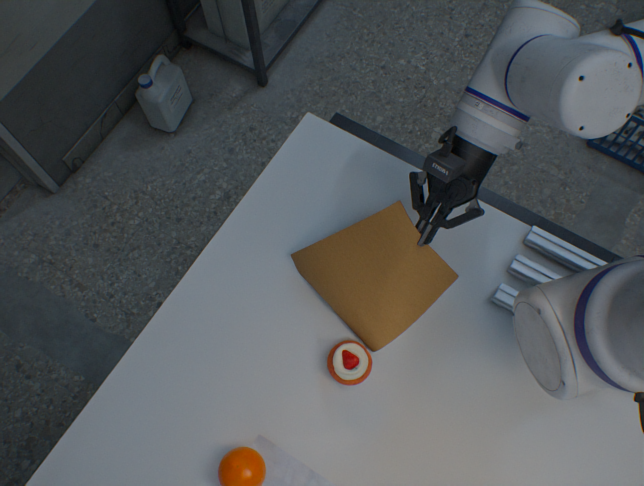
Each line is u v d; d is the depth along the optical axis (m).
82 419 1.037
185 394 1.046
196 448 1.012
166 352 1.076
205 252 1.145
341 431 1.014
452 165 0.804
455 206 0.896
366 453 0.999
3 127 1.853
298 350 1.068
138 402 1.044
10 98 1.822
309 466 0.995
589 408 1.013
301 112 2.310
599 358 0.687
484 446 0.997
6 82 1.781
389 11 2.479
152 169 2.238
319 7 2.500
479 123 0.831
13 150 1.936
